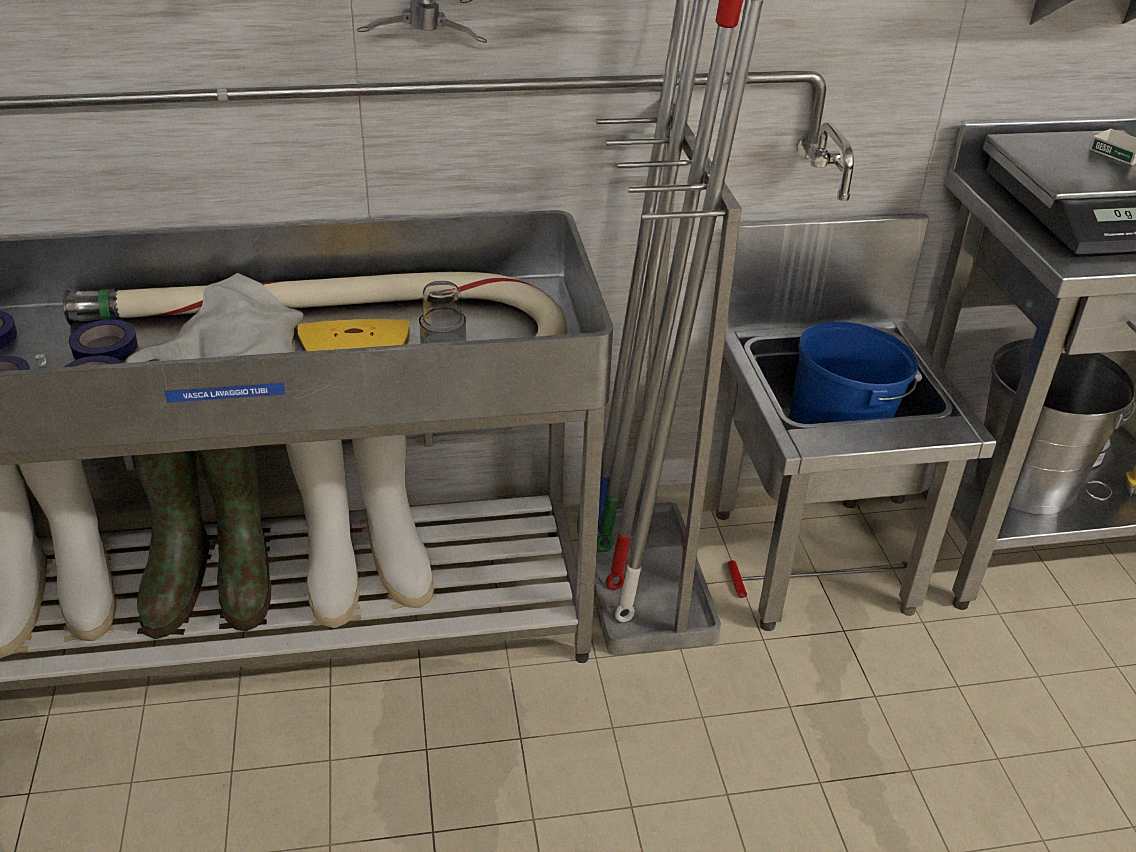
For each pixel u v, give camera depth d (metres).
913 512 2.721
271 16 1.906
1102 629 2.427
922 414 2.331
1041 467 2.334
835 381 2.189
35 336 2.024
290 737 2.142
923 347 2.383
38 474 2.068
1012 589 2.519
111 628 2.169
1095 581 2.546
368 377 1.795
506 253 2.206
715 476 2.707
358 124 2.045
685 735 2.173
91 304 2.032
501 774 2.090
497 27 1.981
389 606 2.243
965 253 2.327
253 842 1.961
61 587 2.152
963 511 2.421
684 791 2.072
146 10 1.867
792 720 2.209
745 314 2.389
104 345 2.006
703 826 2.014
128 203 2.062
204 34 1.906
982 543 2.336
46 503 2.126
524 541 2.406
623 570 2.388
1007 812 2.053
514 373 1.836
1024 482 2.377
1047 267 1.960
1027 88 2.221
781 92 2.142
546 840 1.982
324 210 2.134
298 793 2.043
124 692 2.215
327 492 2.193
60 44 1.876
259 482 2.494
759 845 1.986
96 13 1.856
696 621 2.365
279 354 1.750
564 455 2.591
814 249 2.320
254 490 2.225
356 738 2.145
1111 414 2.230
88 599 2.137
